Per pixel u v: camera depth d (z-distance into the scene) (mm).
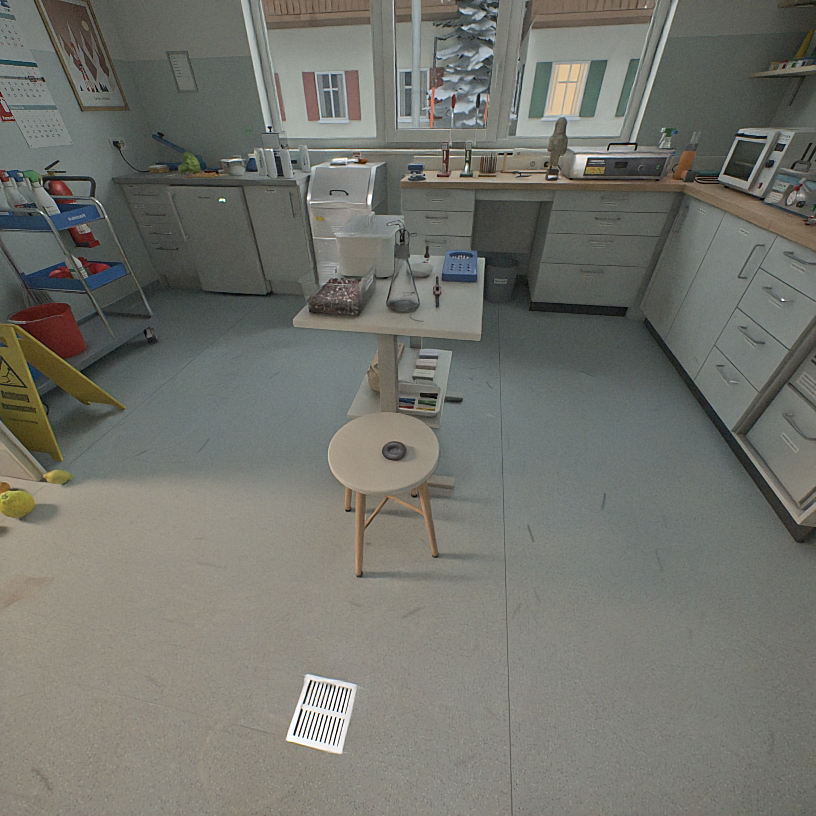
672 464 1705
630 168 2339
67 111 2535
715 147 2592
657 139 2622
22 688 1074
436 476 1631
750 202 1824
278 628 1189
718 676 1073
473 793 897
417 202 2606
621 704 1026
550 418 1968
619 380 2230
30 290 2261
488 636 1162
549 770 926
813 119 2144
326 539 1433
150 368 2410
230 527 1480
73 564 1368
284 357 2494
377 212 2900
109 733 993
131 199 2996
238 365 2423
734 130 2522
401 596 1261
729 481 1624
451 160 2875
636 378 2244
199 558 1379
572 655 1119
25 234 2374
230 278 3204
